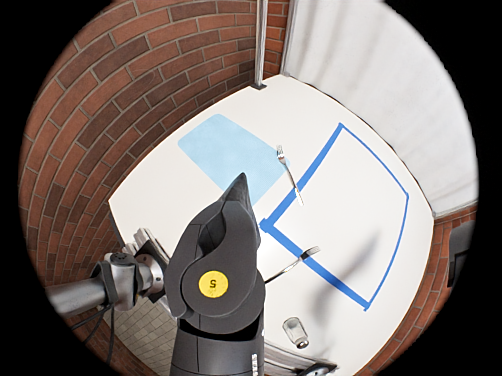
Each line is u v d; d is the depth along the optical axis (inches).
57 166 6.17
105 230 21.55
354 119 18.98
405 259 9.42
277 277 10.50
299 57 18.49
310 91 21.44
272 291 10.24
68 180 9.03
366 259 10.64
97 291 2.60
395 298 7.11
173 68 14.96
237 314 2.20
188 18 8.20
